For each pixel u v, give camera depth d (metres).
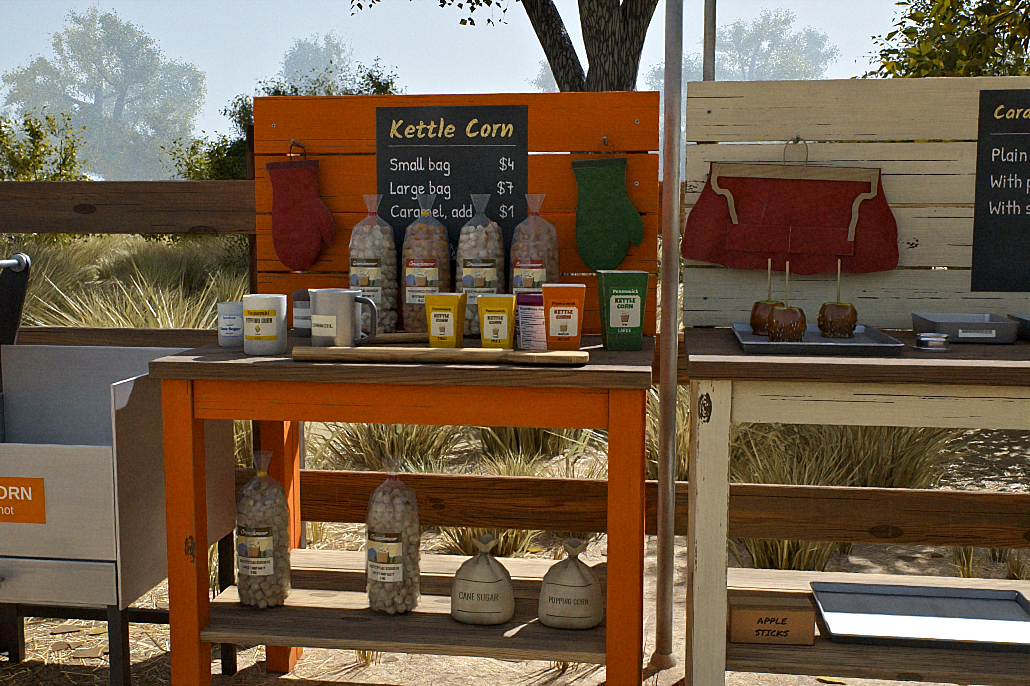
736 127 2.512
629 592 2.068
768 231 2.480
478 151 2.597
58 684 2.675
